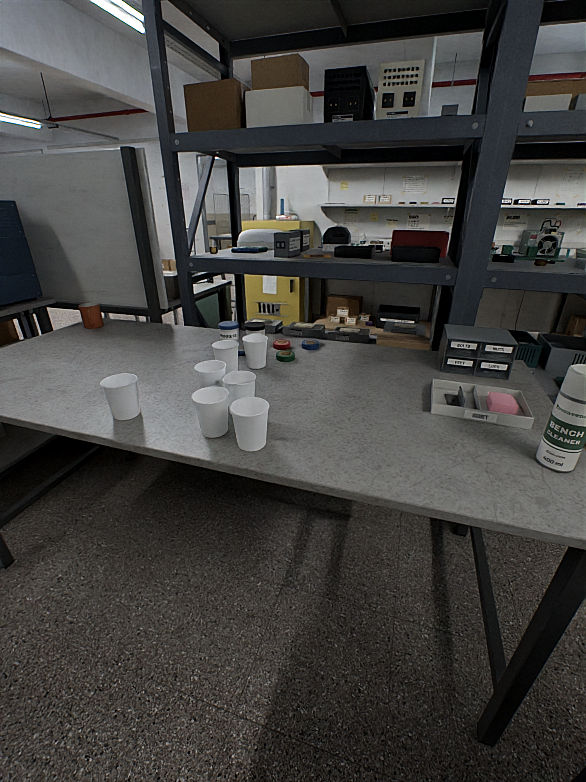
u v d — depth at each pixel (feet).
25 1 10.008
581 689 3.280
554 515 1.895
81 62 11.936
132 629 3.776
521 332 5.741
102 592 4.146
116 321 5.246
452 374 3.561
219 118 4.327
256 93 4.101
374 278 4.413
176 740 2.963
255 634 3.744
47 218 5.220
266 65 3.983
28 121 16.364
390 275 4.343
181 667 3.459
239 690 3.292
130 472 6.084
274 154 5.806
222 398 2.620
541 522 1.852
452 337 3.453
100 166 4.633
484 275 4.028
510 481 2.139
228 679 3.372
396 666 3.474
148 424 2.704
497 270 4.011
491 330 3.669
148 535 4.896
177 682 3.345
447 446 2.462
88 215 4.995
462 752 2.895
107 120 21.237
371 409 2.923
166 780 2.742
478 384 3.356
